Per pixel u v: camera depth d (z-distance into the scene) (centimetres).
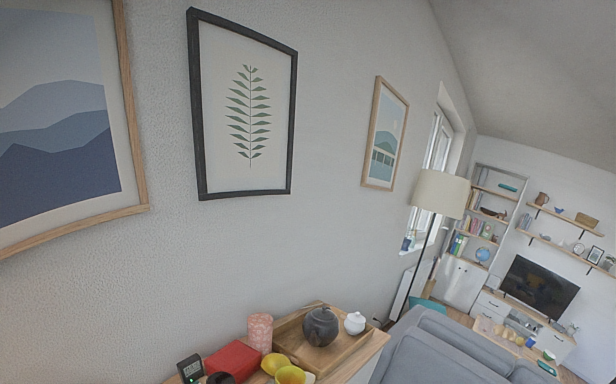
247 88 37.7
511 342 173.1
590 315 172.6
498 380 86.3
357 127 67.5
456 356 96.7
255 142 49.3
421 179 112.1
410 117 82.0
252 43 29.9
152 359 70.5
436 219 222.6
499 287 247.2
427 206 116.2
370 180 91.2
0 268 29.9
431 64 63.9
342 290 134.9
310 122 55.4
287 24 29.9
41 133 21.7
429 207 115.5
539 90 59.8
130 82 24.3
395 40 45.9
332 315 81.6
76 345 50.4
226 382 57.8
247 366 73.4
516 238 209.3
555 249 177.1
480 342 94.6
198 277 66.3
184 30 22.7
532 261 197.8
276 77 38.9
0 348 36.5
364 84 54.9
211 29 24.1
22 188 25.0
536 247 194.7
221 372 59.8
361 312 177.2
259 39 29.3
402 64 56.0
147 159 37.9
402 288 207.9
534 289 210.9
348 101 57.0
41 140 22.4
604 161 84.0
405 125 80.5
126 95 25.6
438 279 298.0
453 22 43.1
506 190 185.9
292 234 82.0
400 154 92.6
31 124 19.8
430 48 56.1
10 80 13.7
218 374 59.3
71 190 31.2
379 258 148.7
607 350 167.0
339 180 80.4
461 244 250.4
